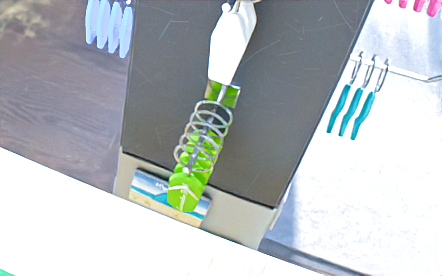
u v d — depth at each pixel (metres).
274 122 0.488
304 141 0.487
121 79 1.857
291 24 0.419
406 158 1.672
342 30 0.403
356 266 1.466
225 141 0.528
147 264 0.315
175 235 0.325
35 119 1.761
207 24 0.452
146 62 0.506
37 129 1.740
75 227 0.328
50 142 1.713
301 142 0.489
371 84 1.845
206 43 0.464
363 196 1.597
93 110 1.785
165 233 0.326
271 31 0.430
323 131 1.735
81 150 1.699
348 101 1.803
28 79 1.851
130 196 0.638
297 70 0.443
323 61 0.427
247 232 0.605
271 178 0.534
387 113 1.775
